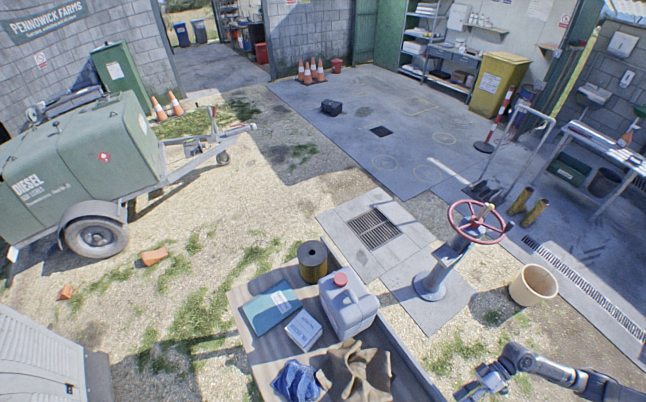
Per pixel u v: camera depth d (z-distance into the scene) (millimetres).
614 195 1926
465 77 4412
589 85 2917
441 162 3013
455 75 4530
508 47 3724
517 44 3577
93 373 1183
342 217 2387
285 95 4724
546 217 2308
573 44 2317
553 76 2692
